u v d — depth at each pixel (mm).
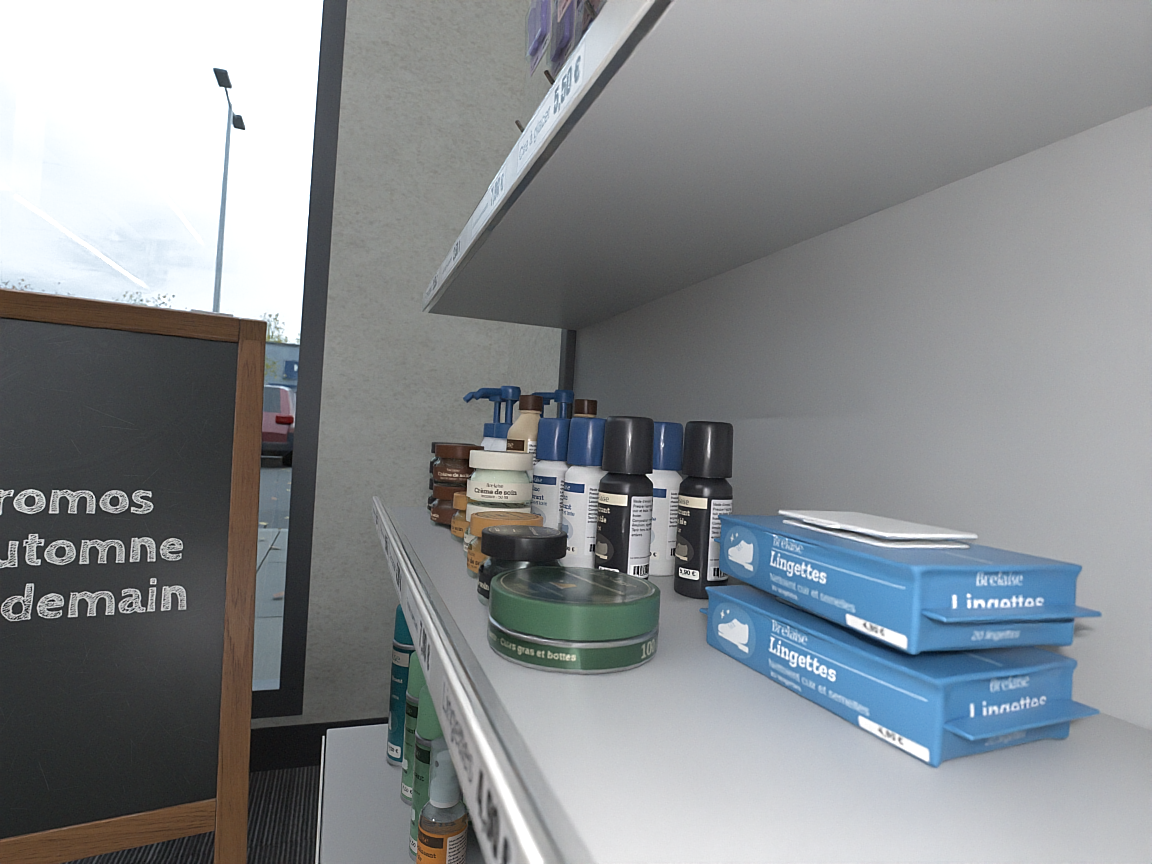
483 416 1470
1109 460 284
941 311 371
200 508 954
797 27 240
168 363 981
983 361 344
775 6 229
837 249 454
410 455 1415
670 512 515
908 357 391
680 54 261
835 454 444
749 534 322
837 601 255
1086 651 288
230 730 898
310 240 1359
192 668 900
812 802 196
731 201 417
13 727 791
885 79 270
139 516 913
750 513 532
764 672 300
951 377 362
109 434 920
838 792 202
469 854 616
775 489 503
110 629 864
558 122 326
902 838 180
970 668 233
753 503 529
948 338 365
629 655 298
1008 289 333
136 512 912
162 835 832
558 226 487
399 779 742
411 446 1416
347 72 1362
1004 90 272
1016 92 273
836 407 446
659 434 517
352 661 1377
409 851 607
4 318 891
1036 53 246
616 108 308
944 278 370
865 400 421
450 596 416
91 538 879
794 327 493
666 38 252
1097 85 264
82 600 857
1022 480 321
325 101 1366
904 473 389
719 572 446
